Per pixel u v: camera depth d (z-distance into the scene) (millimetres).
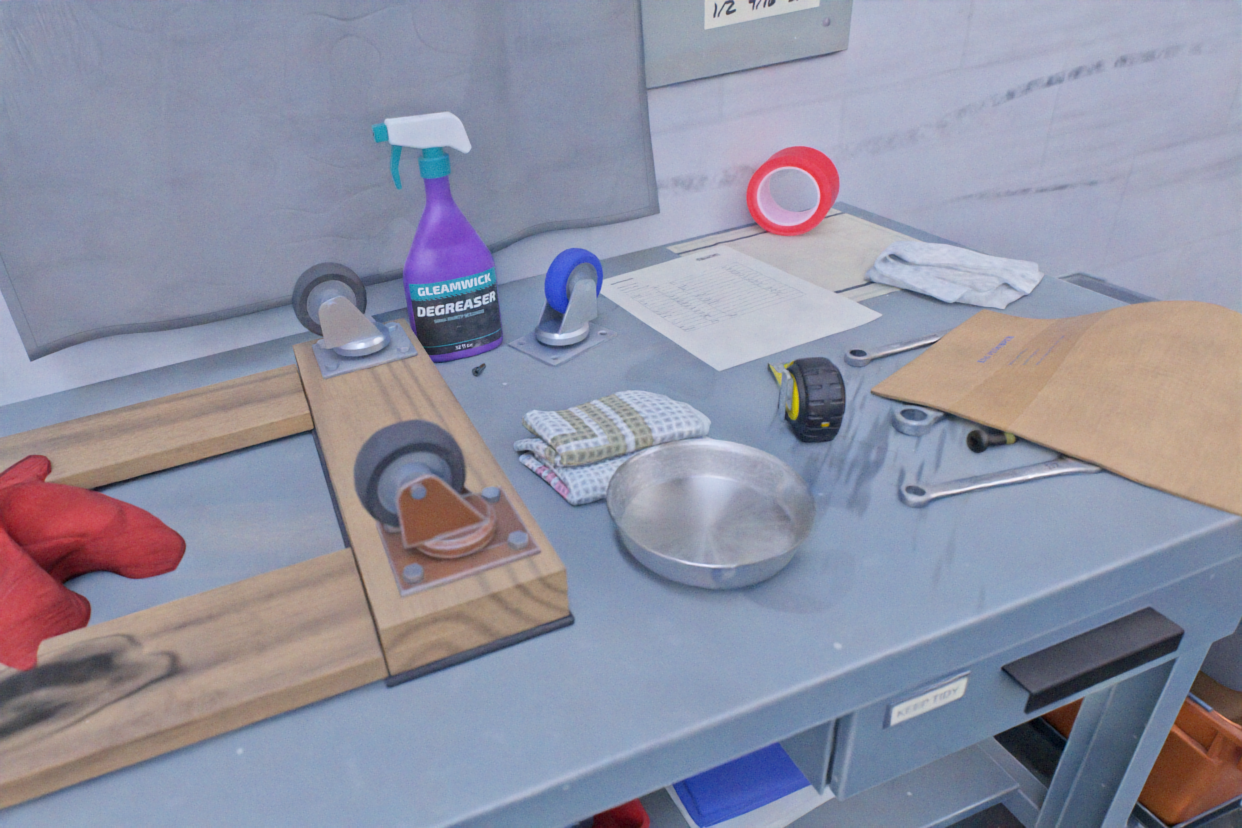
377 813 458
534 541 557
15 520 618
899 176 1229
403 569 549
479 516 547
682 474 668
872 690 523
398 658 526
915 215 1273
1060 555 561
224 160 851
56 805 488
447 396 752
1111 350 688
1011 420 678
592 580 596
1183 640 650
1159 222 1455
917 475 653
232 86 827
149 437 798
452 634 531
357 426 725
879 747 575
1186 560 575
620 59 923
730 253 1089
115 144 803
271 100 839
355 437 709
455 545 540
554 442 683
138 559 659
